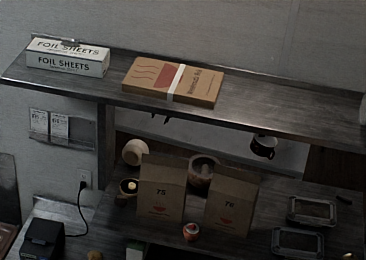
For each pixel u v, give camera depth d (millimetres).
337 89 2181
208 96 2058
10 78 2105
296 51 2139
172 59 2254
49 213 2870
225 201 2485
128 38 2253
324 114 2092
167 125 3310
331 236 2611
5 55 2419
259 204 2740
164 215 2585
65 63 2134
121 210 2636
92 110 2494
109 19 2221
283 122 2032
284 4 2042
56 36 2308
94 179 2730
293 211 2632
